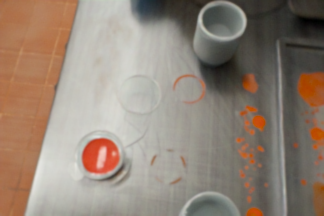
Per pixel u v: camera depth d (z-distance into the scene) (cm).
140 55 50.4
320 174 43.2
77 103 47.2
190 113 46.8
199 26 42.2
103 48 50.8
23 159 134.4
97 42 51.2
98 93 47.8
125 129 45.7
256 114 46.9
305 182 42.7
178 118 46.5
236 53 50.8
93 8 53.8
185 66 49.8
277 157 44.5
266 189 42.8
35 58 152.9
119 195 42.3
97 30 52.1
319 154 44.3
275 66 50.0
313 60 50.0
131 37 51.6
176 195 42.4
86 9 53.7
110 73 49.1
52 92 146.3
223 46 42.4
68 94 47.7
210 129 45.9
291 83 48.4
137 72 49.2
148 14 53.4
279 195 42.6
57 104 47.1
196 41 45.2
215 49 43.2
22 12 163.0
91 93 47.8
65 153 44.3
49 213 41.3
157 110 46.9
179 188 42.7
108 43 51.2
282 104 45.8
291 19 53.5
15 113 142.2
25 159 134.7
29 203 41.8
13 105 143.6
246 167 43.8
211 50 43.6
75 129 45.6
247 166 44.0
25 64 151.6
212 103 47.5
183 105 47.3
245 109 47.2
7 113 142.3
